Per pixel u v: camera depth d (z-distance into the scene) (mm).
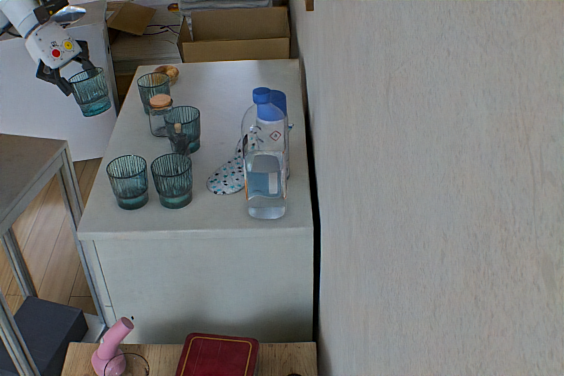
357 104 611
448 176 279
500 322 208
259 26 2694
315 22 1238
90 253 1327
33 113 2816
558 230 159
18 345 1579
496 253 213
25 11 1316
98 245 1311
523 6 174
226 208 1331
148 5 3900
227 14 2661
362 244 609
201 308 1425
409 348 376
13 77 2688
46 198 2975
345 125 736
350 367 744
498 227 211
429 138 313
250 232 1281
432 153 308
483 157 226
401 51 375
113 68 3081
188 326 1462
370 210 545
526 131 181
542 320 170
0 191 1539
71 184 1777
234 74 1825
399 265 410
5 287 2486
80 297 2442
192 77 1821
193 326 1462
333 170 937
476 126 233
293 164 1451
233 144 1526
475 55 228
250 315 1439
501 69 200
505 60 195
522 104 183
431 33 295
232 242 1307
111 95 2855
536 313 175
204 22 2677
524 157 184
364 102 559
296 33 2598
